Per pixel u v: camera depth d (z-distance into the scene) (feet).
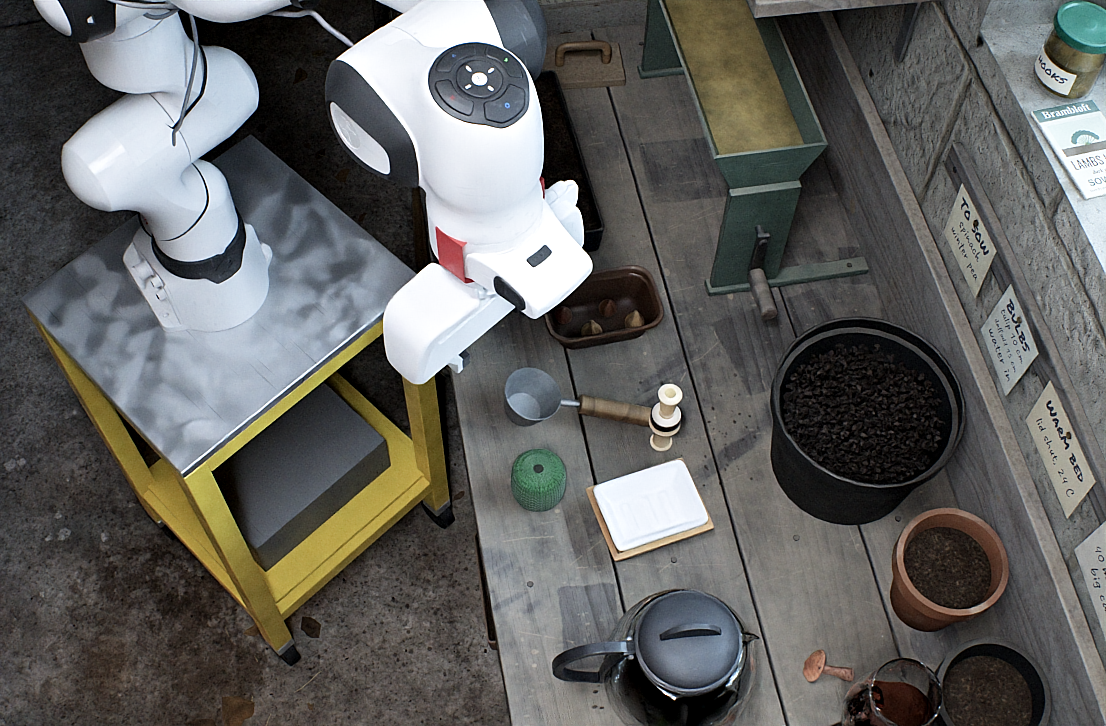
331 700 7.286
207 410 5.345
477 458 5.037
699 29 5.245
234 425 5.307
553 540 4.849
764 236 5.046
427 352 3.239
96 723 7.176
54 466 8.088
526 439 5.084
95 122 4.550
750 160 4.797
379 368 8.511
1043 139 4.023
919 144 4.981
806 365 4.876
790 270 5.492
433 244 3.179
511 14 3.050
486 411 5.152
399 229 9.141
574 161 5.694
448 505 7.711
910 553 4.497
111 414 6.537
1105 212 3.861
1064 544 4.227
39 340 8.613
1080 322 3.930
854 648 4.613
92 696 7.265
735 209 4.979
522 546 4.835
